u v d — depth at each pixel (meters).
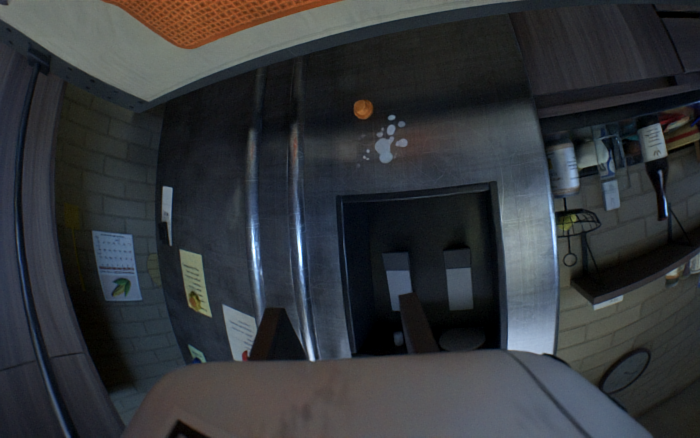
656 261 0.573
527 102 0.346
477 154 0.344
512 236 0.300
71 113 0.553
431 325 0.363
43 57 0.095
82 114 0.632
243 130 0.458
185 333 0.354
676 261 0.476
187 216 0.441
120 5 0.124
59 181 0.411
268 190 0.406
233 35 0.210
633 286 0.515
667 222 0.698
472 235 0.399
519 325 0.257
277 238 0.376
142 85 0.259
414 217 0.431
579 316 0.703
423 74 0.398
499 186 0.324
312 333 0.265
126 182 0.872
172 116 0.549
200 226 0.424
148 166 1.046
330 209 0.370
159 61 0.220
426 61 0.404
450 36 0.407
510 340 0.252
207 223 0.421
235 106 0.483
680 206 0.692
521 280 0.278
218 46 0.221
